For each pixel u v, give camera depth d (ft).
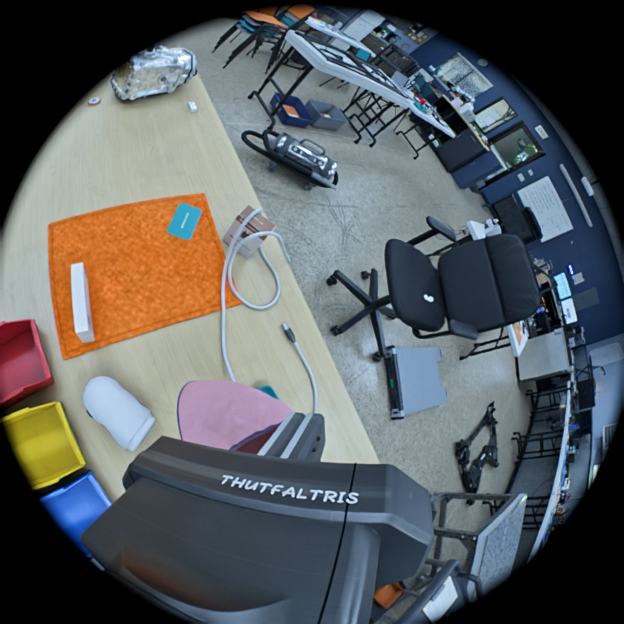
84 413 1.099
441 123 8.185
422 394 6.112
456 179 13.960
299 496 0.232
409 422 6.055
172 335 1.510
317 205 6.232
